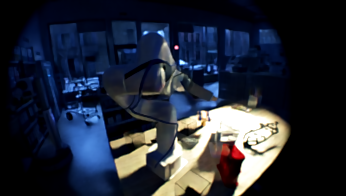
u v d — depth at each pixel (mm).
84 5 4468
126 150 652
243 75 3123
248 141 611
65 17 4310
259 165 452
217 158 535
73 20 4520
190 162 535
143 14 5472
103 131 2781
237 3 5673
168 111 437
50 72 3466
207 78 6939
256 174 415
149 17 5612
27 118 2016
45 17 4008
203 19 6832
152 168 499
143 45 292
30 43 3163
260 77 2736
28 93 1429
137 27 5508
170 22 6172
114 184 1475
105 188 1422
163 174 455
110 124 2125
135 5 5239
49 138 2600
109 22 5002
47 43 4274
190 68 5125
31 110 2218
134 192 421
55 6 4050
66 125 3206
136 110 459
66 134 2745
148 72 271
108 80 312
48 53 4370
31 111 2211
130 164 556
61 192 1343
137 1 5227
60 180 1524
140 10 5377
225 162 428
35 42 3554
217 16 7205
